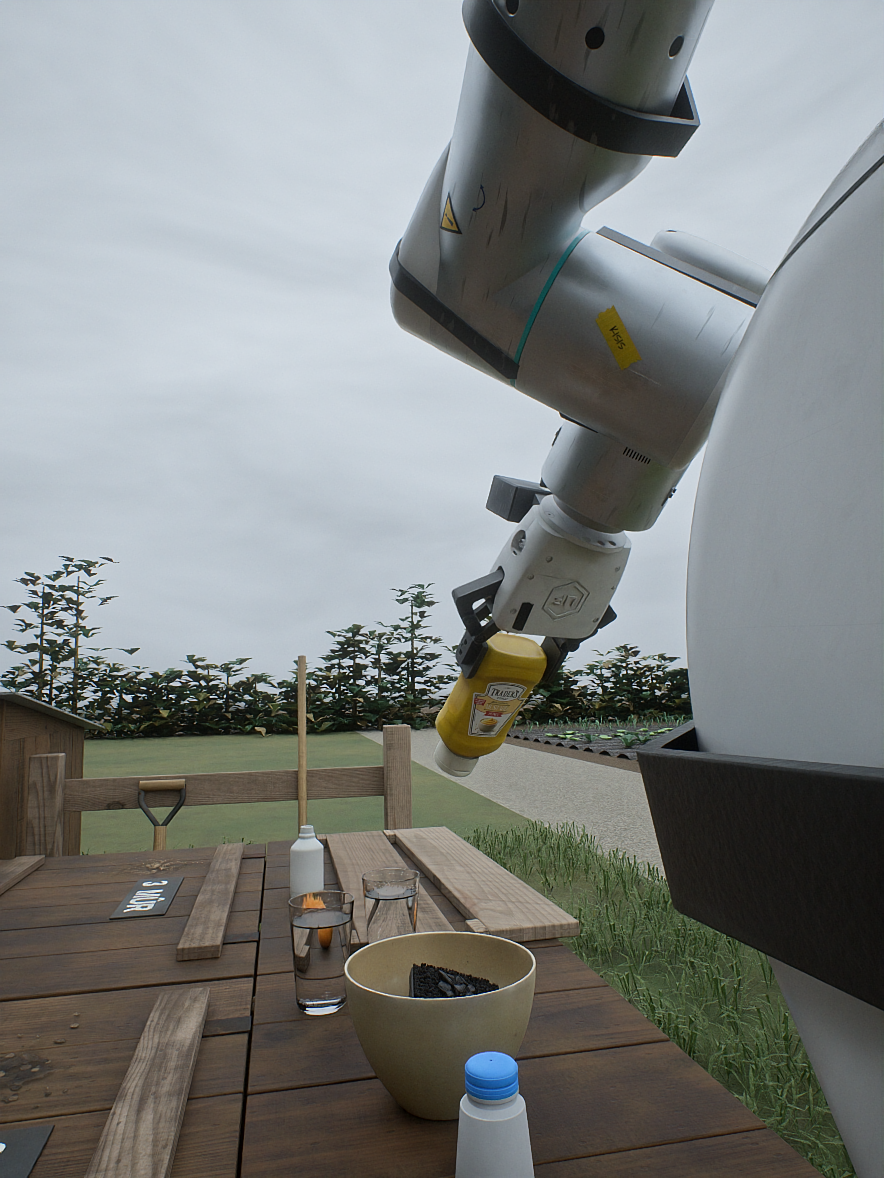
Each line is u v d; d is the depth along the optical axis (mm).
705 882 96
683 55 340
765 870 83
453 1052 643
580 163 362
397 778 2434
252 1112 698
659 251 466
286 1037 847
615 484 546
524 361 445
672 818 101
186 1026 836
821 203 88
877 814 66
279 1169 614
